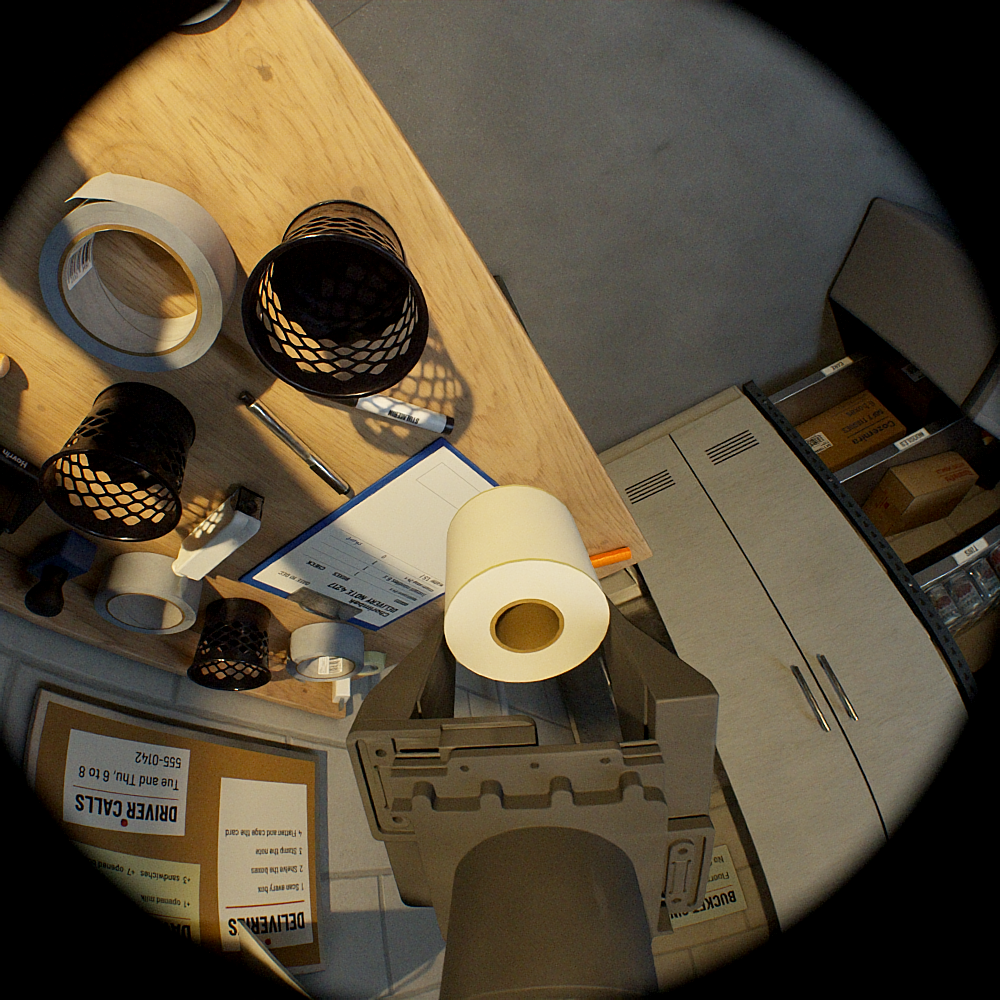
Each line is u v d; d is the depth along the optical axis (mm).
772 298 1437
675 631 1342
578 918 101
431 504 503
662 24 862
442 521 528
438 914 140
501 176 1071
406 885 169
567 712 1849
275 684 705
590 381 1575
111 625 526
